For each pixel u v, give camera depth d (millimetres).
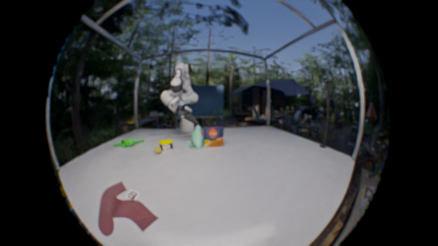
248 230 112
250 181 313
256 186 280
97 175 125
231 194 255
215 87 2764
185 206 193
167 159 461
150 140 718
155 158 448
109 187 124
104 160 245
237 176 353
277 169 357
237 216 164
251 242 75
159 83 8356
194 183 308
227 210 189
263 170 372
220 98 2831
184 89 972
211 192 267
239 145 692
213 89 2763
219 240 91
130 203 124
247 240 83
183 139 813
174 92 652
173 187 268
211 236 102
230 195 251
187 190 266
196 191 266
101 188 92
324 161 274
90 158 172
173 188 262
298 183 226
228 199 233
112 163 262
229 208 196
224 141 784
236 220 150
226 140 807
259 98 5879
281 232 75
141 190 201
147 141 686
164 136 865
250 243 72
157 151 495
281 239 55
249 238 87
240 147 656
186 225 127
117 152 385
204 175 363
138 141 607
